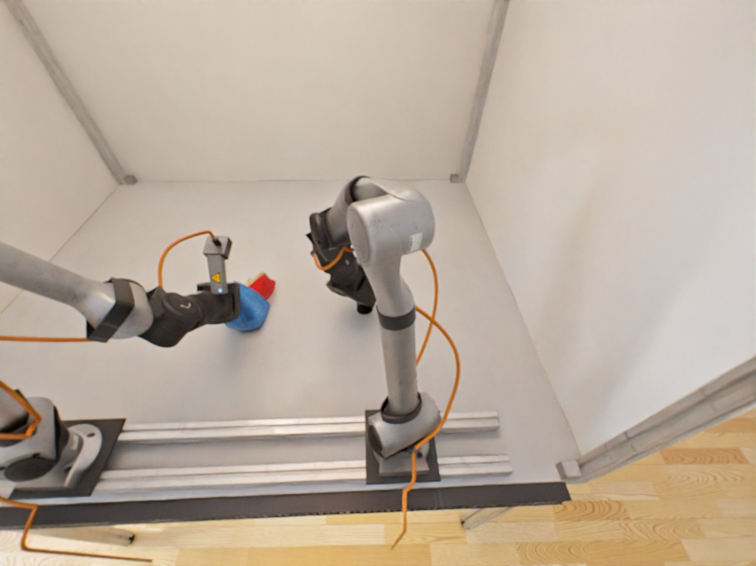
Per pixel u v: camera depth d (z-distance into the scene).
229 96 1.079
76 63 0.995
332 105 1.112
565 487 0.605
